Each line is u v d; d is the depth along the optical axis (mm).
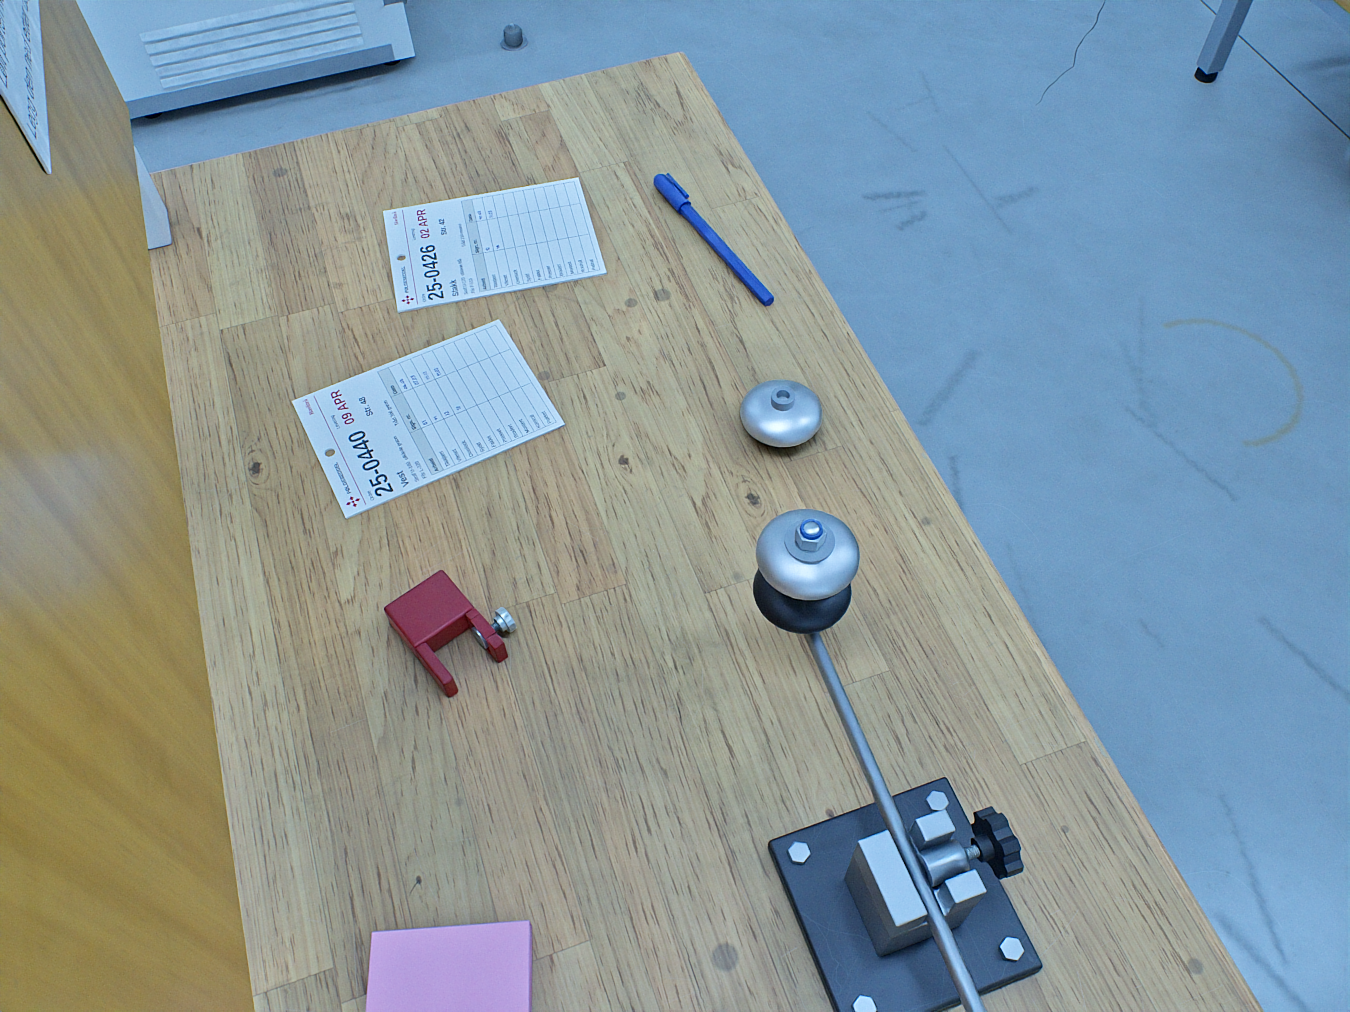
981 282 2045
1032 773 598
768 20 2501
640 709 621
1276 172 2197
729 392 745
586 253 818
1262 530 1742
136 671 460
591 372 757
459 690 629
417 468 713
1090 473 1807
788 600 582
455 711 622
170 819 447
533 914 561
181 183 869
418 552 680
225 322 787
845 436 724
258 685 633
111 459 515
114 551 479
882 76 2383
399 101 2361
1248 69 2378
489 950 542
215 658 643
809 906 552
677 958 549
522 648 643
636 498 699
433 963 539
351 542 685
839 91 2357
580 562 674
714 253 818
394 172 873
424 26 2507
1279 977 1383
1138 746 1551
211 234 837
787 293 795
